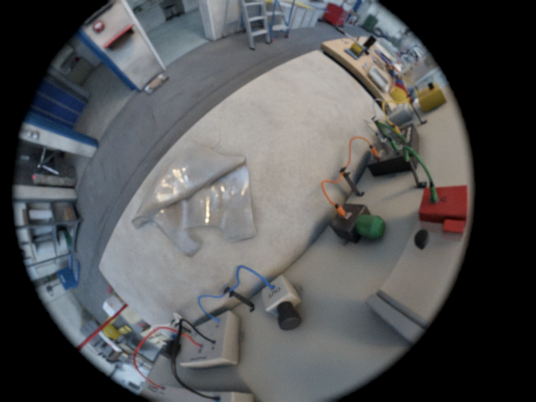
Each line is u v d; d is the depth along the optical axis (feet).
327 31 4.344
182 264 1.066
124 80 3.205
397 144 0.575
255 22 3.881
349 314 0.316
